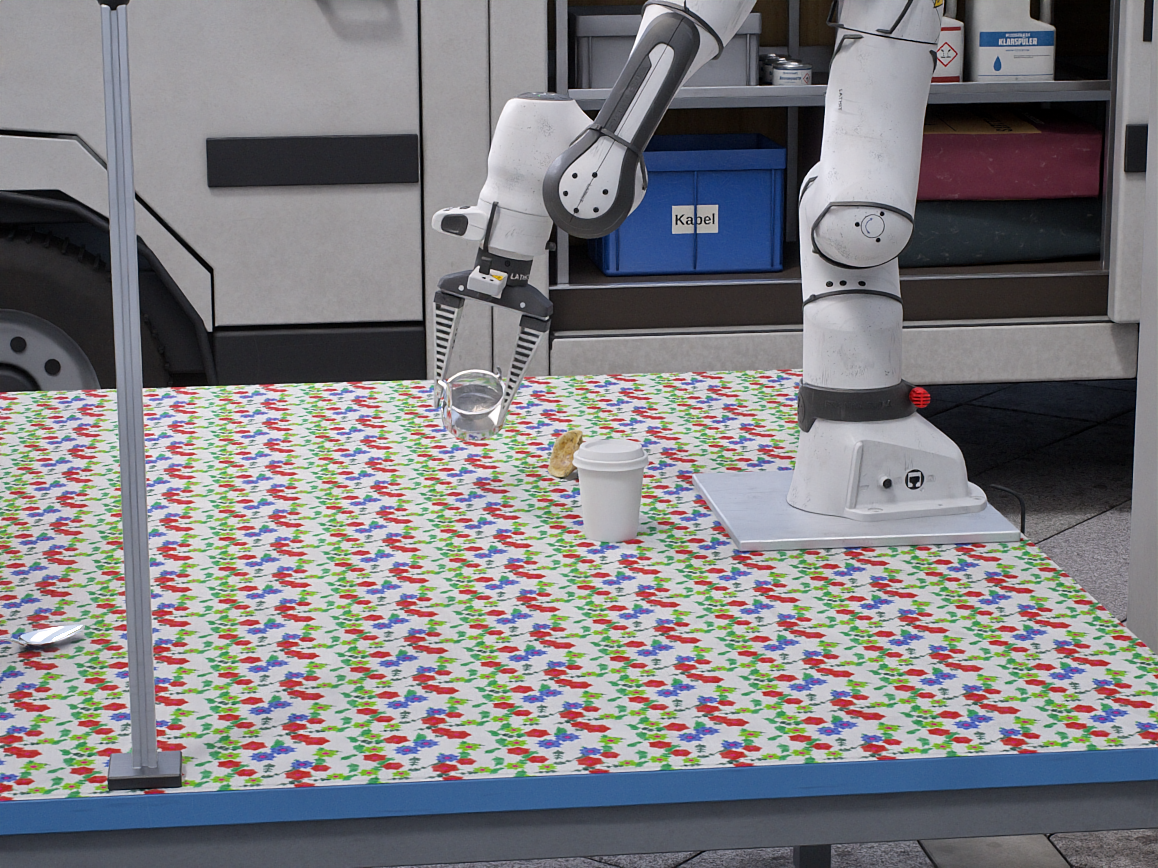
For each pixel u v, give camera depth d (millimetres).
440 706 2440
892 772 2301
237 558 2926
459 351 5699
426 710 2429
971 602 2750
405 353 5686
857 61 2948
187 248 5615
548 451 3405
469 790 2260
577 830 2290
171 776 2237
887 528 2984
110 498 3184
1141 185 5721
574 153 2950
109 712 2428
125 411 2185
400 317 5668
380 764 2293
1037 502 6234
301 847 2264
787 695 2465
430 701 2454
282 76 5527
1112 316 5797
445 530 3035
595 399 3703
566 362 5733
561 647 2610
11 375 5624
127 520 2205
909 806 2321
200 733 2372
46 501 3171
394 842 2273
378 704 2446
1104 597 5483
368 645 2619
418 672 2536
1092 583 5582
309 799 2245
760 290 5822
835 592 2787
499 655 2586
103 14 2113
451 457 3376
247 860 2261
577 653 2591
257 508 3135
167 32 5479
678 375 3857
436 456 3382
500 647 2611
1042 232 6020
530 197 3048
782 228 5945
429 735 2364
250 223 5585
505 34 5564
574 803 2273
